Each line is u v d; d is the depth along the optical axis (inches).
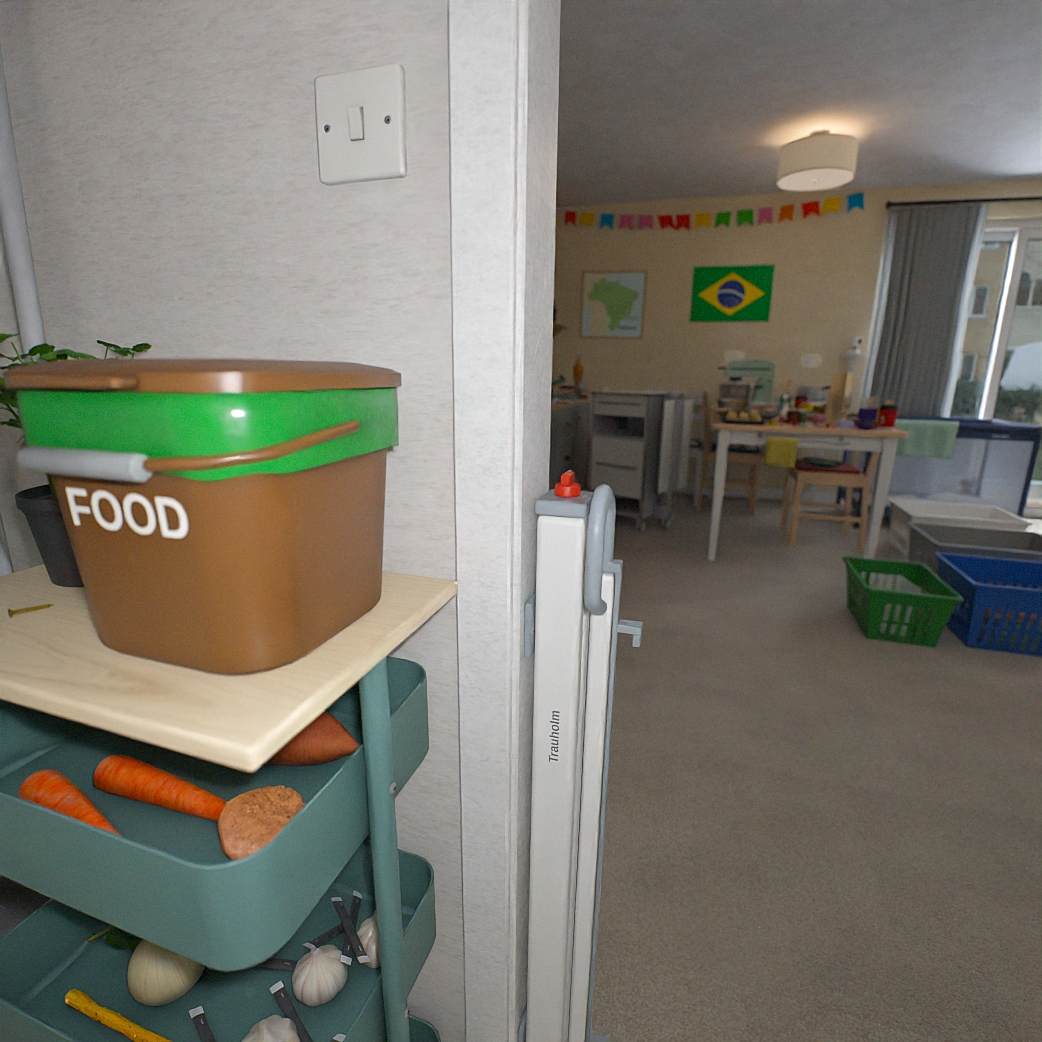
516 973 26.76
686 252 174.53
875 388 165.26
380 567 18.47
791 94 105.27
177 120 21.24
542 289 20.80
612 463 145.48
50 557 19.48
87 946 24.01
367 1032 19.35
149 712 12.73
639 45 90.57
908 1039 33.40
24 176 24.19
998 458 137.27
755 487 160.83
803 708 68.26
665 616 94.10
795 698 70.39
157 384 11.61
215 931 13.56
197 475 12.12
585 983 27.25
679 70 97.95
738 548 131.63
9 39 22.76
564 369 194.68
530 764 25.60
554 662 22.68
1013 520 121.66
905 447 141.76
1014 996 35.68
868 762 58.59
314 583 15.09
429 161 18.74
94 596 14.79
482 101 17.27
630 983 36.83
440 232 19.19
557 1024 27.54
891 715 66.87
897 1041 33.31
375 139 18.75
